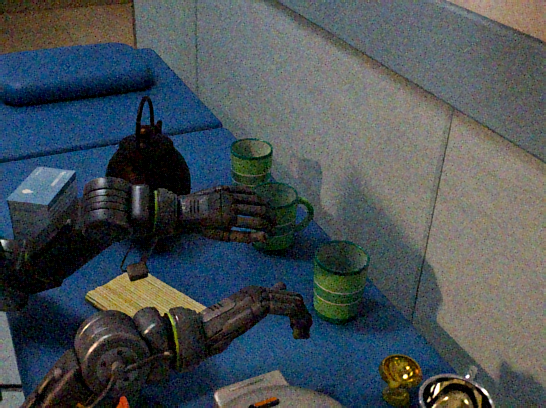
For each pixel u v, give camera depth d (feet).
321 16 4.590
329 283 3.537
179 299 3.753
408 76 3.845
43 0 14.948
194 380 3.290
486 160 3.502
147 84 6.324
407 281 4.387
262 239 2.965
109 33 13.872
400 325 3.692
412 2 3.687
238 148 4.728
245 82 6.181
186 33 7.408
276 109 5.690
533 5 3.035
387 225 4.476
